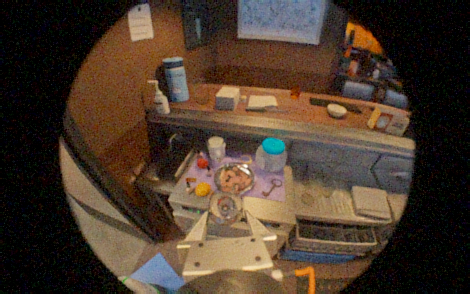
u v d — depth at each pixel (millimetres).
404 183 893
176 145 1192
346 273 1095
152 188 899
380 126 836
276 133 856
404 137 812
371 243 736
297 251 953
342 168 1026
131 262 1150
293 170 1008
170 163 1220
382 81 2895
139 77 834
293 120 905
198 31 1402
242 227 732
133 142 874
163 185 904
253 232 205
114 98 697
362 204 782
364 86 1703
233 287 89
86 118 569
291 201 729
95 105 602
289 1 1446
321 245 802
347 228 926
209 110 984
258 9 1563
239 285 90
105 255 1147
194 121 907
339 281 1045
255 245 159
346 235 903
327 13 1427
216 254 149
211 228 802
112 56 629
